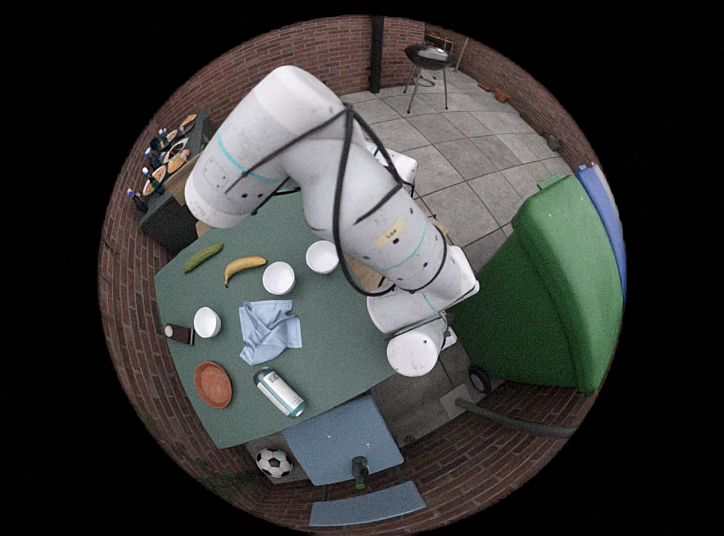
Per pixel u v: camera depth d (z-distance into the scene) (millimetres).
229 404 560
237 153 161
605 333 319
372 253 266
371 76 1860
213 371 581
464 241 1523
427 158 1752
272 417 557
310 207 230
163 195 945
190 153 1044
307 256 641
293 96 131
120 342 493
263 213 749
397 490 537
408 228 260
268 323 639
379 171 217
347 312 654
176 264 693
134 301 746
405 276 316
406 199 254
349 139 175
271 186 212
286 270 663
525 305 615
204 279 677
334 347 625
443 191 1648
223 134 154
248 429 538
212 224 219
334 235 225
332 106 153
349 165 197
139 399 440
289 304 657
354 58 1596
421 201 1614
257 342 608
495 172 1746
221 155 162
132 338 625
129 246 784
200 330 585
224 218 219
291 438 750
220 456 777
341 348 624
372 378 601
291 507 630
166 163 1045
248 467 927
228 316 643
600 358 305
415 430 1163
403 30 1190
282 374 598
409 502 438
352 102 2018
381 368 609
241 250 708
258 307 650
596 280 365
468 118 2010
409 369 435
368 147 498
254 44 850
